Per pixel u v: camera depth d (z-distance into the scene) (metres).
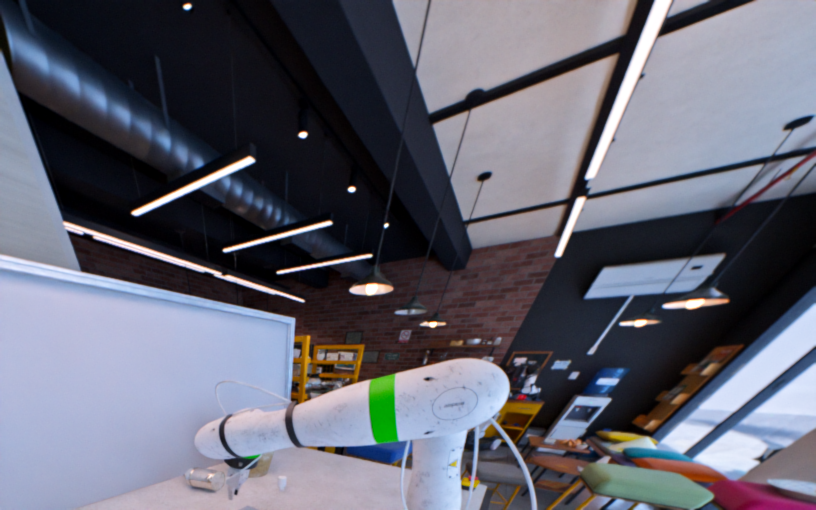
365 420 0.383
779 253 2.490
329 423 0.411
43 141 1.785
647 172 2.095
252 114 1.674
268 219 2.269
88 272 3.625
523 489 2.761
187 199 2.537
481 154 1.952
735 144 1.822
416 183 1.947
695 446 2.441
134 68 1.425
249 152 1.400
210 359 1.201
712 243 2.634
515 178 2.191
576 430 3.652
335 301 4.694
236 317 1.202
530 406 3.768
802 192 2.289
